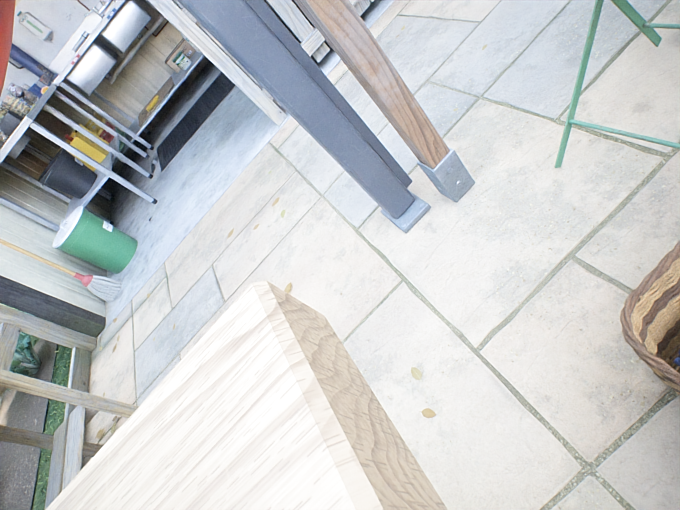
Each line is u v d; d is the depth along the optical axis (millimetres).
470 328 943
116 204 3569
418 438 891
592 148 969
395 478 103
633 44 1035
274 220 1735
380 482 96
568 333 804
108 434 1734
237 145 2427
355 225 1383
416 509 98
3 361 1823
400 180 1193
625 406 689
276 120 2158
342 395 122
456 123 1323
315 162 1758
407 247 1187
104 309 2463
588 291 819
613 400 704
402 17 1915
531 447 748
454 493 791
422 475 118
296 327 140
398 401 965
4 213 2455
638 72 987
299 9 2063
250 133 2391
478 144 1212
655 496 609
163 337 1845
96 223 2476
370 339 1110
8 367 1819
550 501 693
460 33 1551
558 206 952
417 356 993
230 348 143
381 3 2142
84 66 3207
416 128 973
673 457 618
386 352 1056
